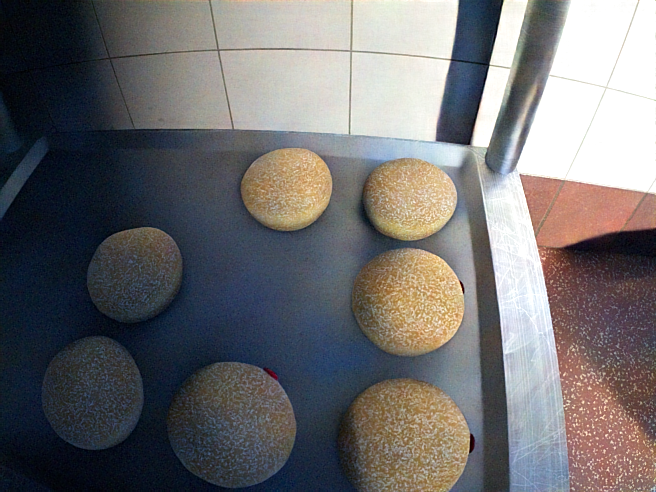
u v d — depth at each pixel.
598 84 0.407
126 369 0.254
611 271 0.613
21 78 0.466
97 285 0.288
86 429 0.223
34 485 0.230
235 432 0.222
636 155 0.473
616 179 0.511
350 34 0.411
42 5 0.380
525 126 0.381
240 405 0.232
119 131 0.484
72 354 0.247
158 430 0.266
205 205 0.399
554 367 0.297
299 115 0.503
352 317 0.325
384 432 0.223
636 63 0.373
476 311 0.327
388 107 0.480
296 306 0.331
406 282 0.282
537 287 0.343
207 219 0.388
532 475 0.247
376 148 0.434
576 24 0.358
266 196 0.344
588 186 0.531
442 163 0.433
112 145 0.457
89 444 0.226
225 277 0.348
